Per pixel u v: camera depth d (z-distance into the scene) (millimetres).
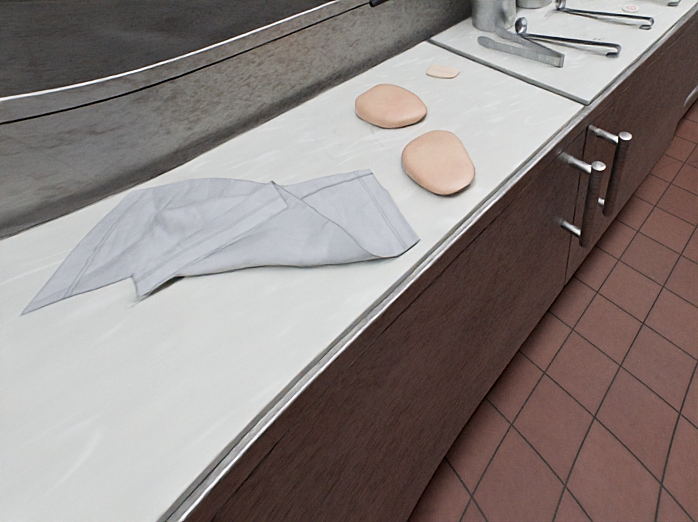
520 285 763
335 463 482
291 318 418
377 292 434
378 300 432
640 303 1279
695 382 1117
